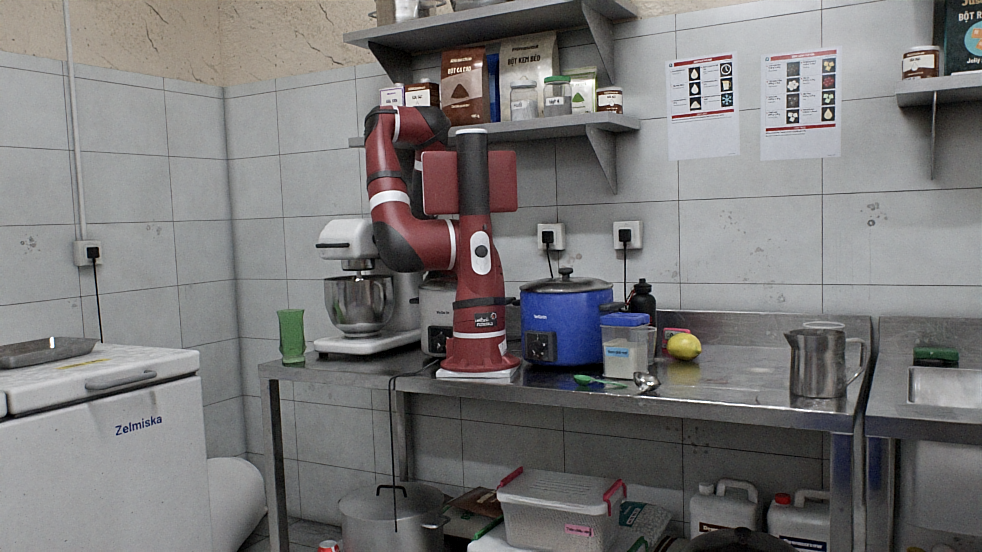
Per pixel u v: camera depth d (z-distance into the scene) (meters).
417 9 2.454
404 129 2.150
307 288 3.048
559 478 2.077
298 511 3.184
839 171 2.086
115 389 2.000
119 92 2.755
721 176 2.238
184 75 3.006
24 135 2.460
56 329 2.559
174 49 2.964
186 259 3.018
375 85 2.800
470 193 1.939
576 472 2.552
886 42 2.004
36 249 2.497
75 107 2.600
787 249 2.168
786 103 2.134
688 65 2.254
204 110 3.088
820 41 2.080
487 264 1.951
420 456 2.855
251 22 3.069
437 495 2.295
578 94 2.346
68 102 2.588
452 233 1.987
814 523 2.012
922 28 1.962
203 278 3.091
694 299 2.309
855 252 2.085
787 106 2.134
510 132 2.282
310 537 2.987
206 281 3.104
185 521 2.198
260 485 2.941
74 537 1.905
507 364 1.949
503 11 2.224
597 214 2.433
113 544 1.999
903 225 2.024
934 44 1.953
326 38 2.894
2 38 2.401
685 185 2.291
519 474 2.103
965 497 1.482
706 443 2.331
